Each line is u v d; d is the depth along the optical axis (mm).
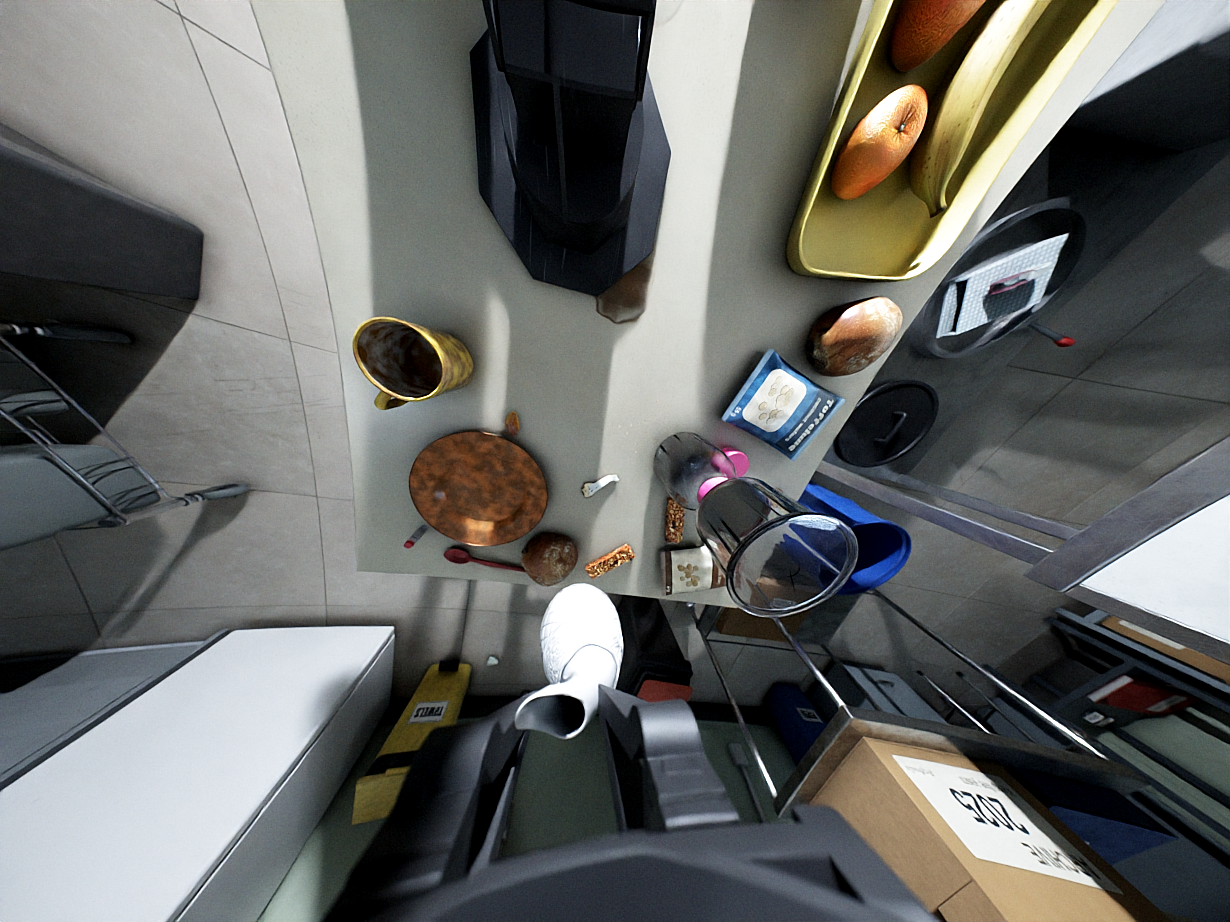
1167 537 471
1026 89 347
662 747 91
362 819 1305
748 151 342
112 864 900
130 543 1184
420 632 1528
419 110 305
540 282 363
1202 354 1377
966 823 706
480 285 357
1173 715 1945
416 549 494
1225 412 1496
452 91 303
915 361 968
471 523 475
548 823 1442
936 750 822
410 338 355
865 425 1021
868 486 790
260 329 962
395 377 334
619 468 478
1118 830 854
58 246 734
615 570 566
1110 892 712
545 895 52
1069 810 820
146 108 810
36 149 786
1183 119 779
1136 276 1225
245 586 1303
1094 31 325
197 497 1052
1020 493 1594
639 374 420
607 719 134
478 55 291
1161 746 1965
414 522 473
